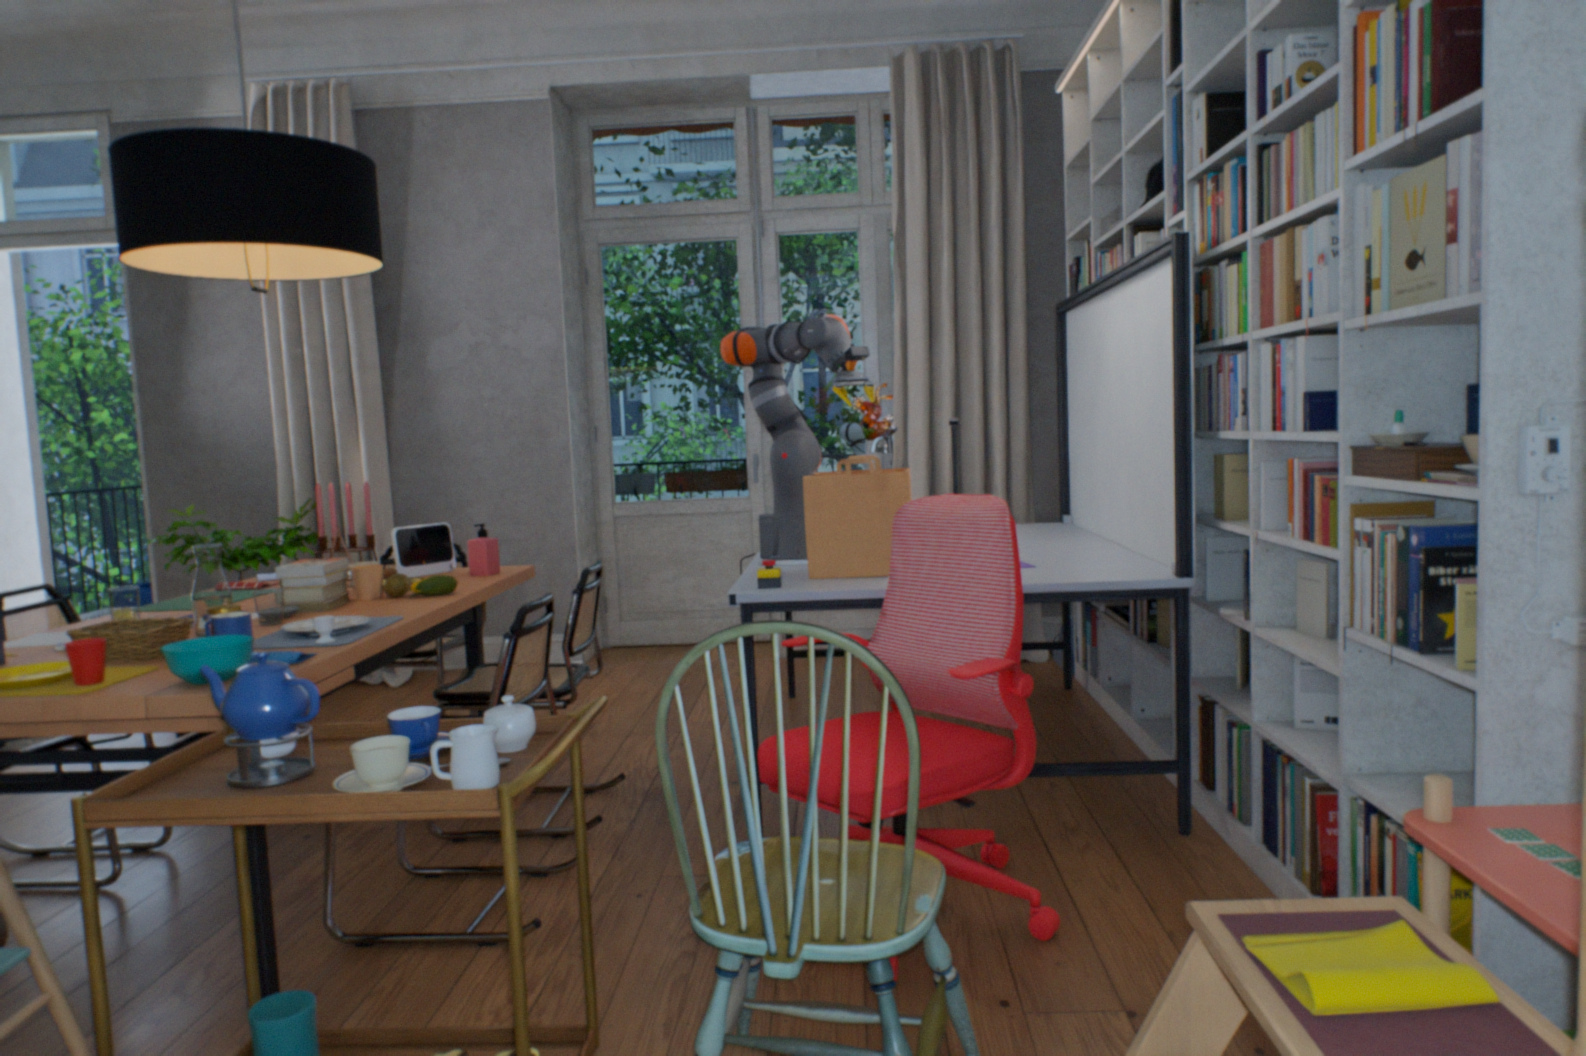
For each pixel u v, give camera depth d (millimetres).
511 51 5635
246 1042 2026
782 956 1647
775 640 1565
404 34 5612
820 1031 2220
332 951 2666
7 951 2009
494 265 5754
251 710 1720
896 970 2404
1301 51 2497
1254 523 2803
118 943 2760
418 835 3433
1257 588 2817
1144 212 3703
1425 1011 1085
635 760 4128
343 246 3098
